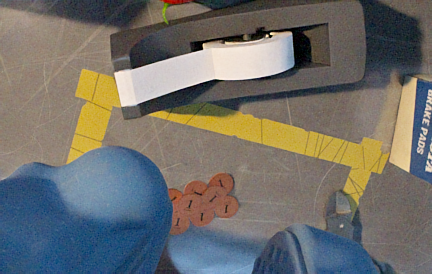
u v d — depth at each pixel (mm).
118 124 348
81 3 318
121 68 270
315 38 321
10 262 63
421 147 380
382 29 380
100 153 83
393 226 440
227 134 371
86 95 336
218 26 306
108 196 78
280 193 399
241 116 370
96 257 71
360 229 431
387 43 385
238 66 295
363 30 303
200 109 360
